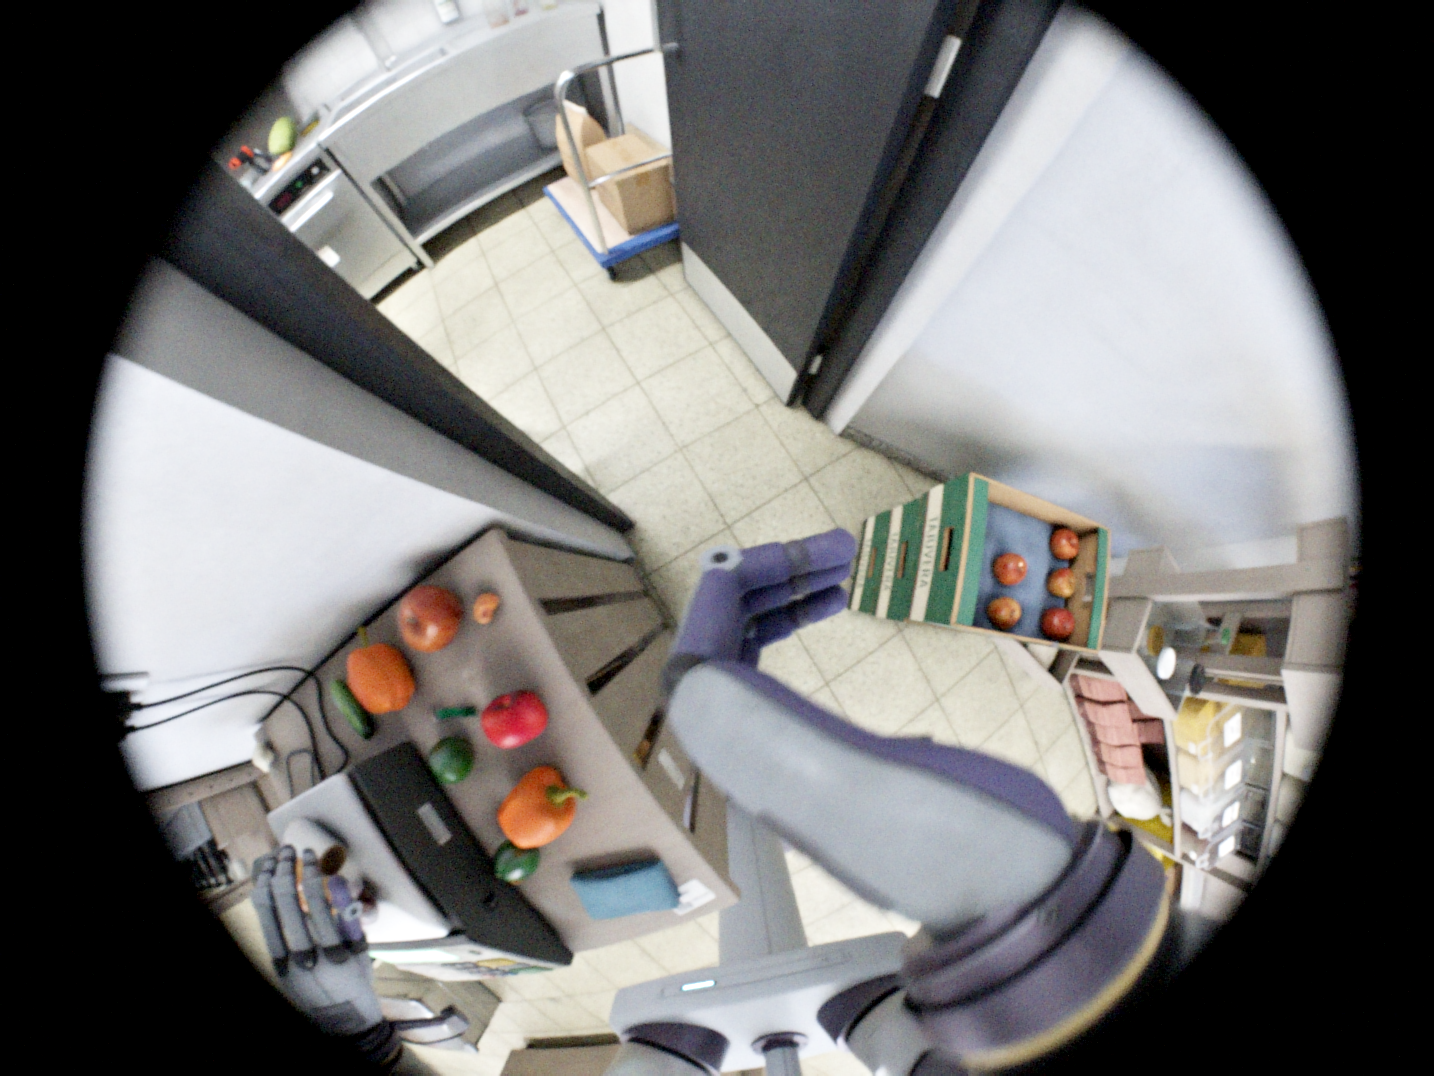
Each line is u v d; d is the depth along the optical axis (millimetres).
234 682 229
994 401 728
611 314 1290
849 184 439
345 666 360
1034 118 199
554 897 325
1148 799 756
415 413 286
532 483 558
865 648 1134
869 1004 239
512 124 1201
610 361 1260
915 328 644
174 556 96
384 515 260
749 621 169
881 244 539
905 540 857
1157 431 480
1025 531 720
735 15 282
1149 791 773
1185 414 396
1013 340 547
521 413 1230
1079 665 965
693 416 1232
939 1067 119
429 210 1187
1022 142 236
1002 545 708
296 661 320
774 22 262
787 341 954
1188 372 331
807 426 1233
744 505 1192
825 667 1125
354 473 199
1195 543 639
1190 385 345
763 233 718
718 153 621
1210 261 175
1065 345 481
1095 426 596
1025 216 326
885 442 1155
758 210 671
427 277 1341
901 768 61
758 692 88
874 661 1128
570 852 337
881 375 835
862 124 333
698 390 1246
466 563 384
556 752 357
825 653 1131
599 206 1190
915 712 1104
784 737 77
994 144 268
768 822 74
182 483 83
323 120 503
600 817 346
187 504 92
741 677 92
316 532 208
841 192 464
